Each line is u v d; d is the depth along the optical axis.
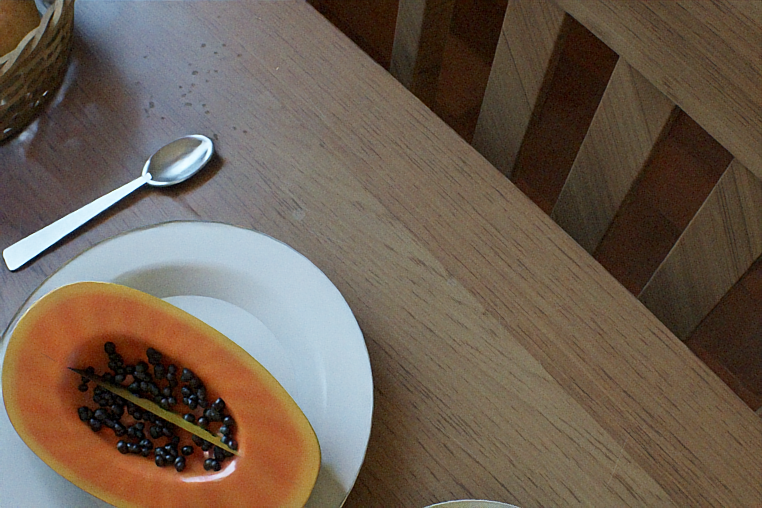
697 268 0.437
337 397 0.345
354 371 0.350
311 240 0.405
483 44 1.489
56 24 0.398
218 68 0.464
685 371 0.367
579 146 1.369
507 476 0.345
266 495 0.309
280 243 0.381
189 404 0.324
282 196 0.418
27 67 0.399
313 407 0.348
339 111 0.446
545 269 0.395
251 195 0.419
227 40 0.475
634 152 0.435
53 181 0.425
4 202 0.419
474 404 0.361
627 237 1.277
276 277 0.374
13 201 0.419
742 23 0.326
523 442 0.352
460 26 1.514
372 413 0.339
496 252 0.400
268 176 0.425
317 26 0.480
